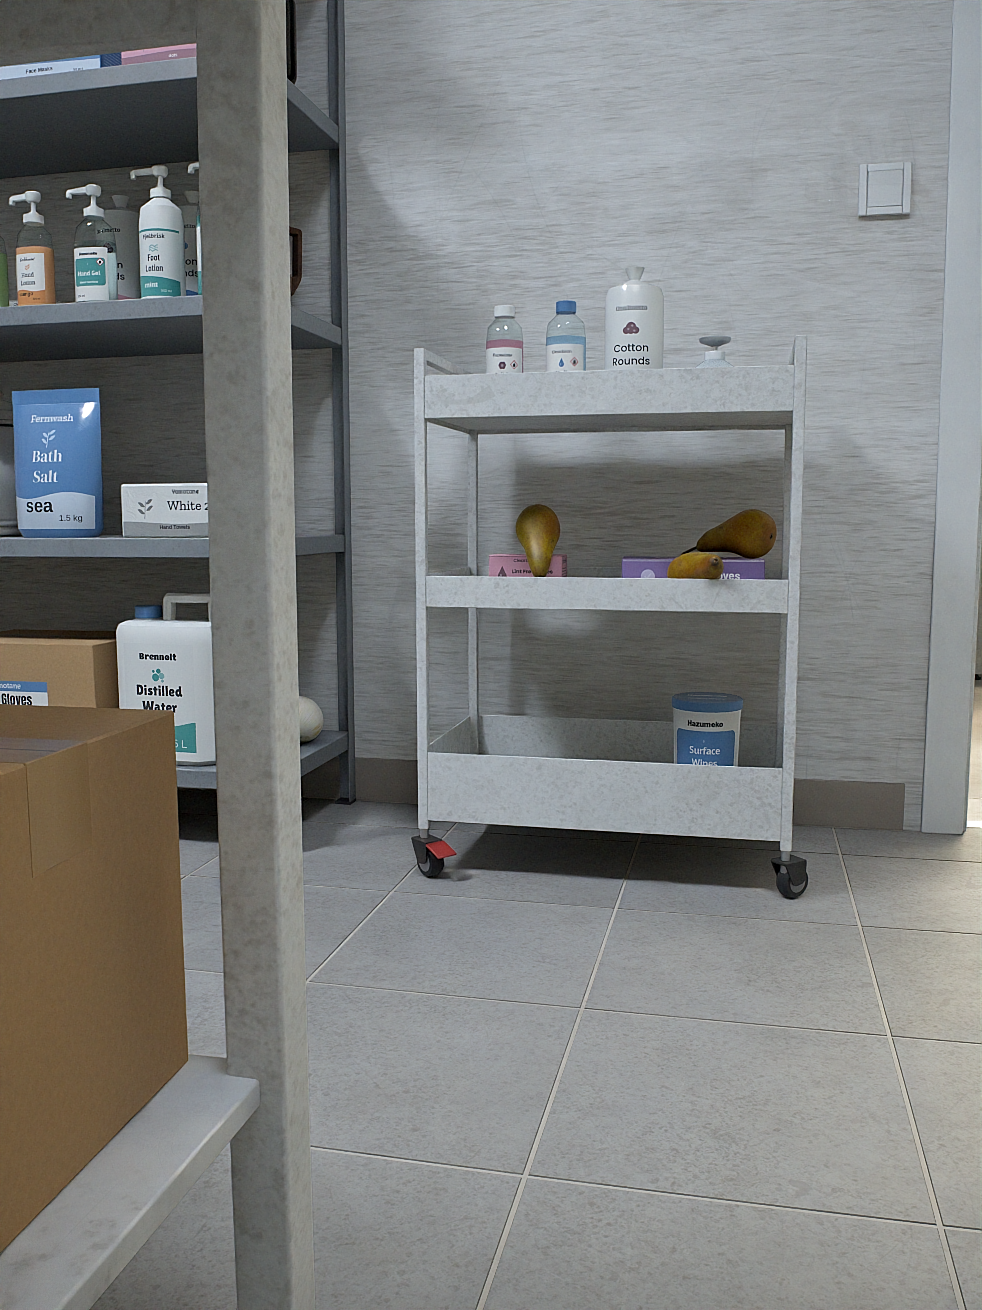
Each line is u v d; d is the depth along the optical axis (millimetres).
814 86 1856
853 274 1878
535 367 2016
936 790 1935
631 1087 1080
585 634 2054
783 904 1592
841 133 1855
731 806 1610
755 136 1886
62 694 1891
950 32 1799
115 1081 541
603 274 1970
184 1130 549
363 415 2099
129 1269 813
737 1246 840
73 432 1854
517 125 1972
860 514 1922
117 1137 542
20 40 570
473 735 2022
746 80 1879
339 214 2049
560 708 2081
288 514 583
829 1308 771
